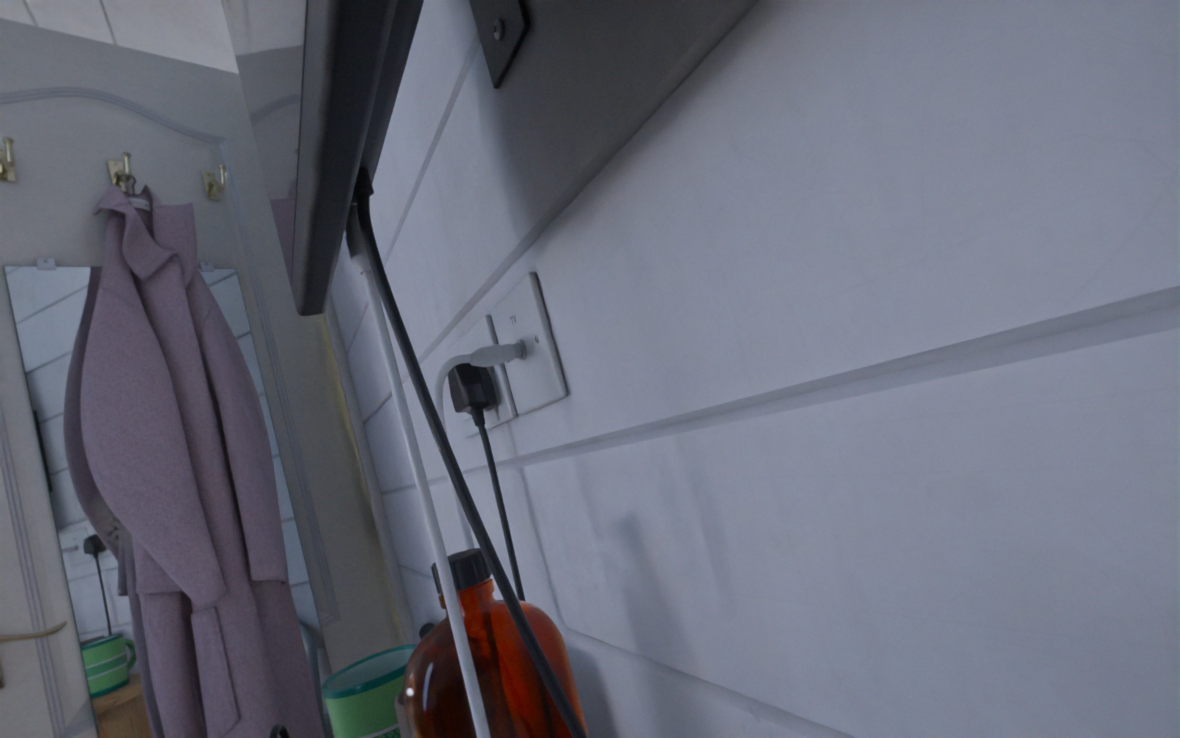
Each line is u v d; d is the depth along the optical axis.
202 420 0.978
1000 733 0.192
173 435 0.927
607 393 0.360
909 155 0.180
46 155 1.015
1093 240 0.147
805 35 0.202
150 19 1.514
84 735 0.869
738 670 0.304
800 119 0.210
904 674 0.219
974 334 0.175
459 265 0.538
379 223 0.760
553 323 0.403
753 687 0.296
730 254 0.251
